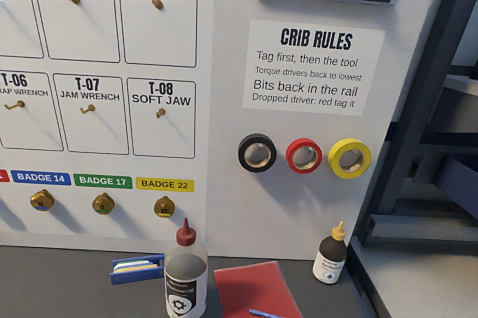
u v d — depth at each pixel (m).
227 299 0.498
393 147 0.637
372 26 0.392
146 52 0.406
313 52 0.407
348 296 0.522
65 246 0.577
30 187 0.510
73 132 0.461
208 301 0.494
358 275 0.703
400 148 0.613
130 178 0.503
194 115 0.450
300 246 0.581
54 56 0.407
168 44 0.401
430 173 0.613
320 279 0.542
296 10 0.382
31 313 0.450
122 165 0.491
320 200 0.528
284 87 0.431
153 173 0.498
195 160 0.487
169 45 0.402
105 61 0.411
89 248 0.580
